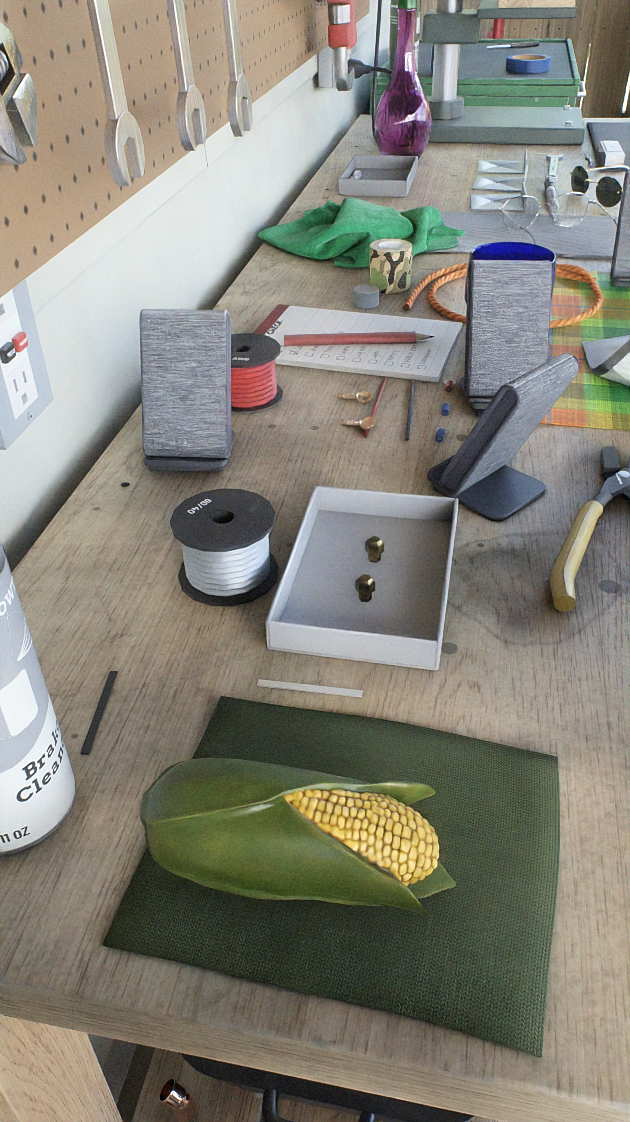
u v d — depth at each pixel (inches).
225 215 44.90
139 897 16.30
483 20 115.04
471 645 21.69
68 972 15.32
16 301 21.90
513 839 17.11
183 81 26.02
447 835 17.22
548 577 23.76
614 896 16.23
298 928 15.74
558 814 17.55
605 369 33.35
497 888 16.28
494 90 73.42
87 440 31.30
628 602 22.86
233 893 15.43
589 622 22.27
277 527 25.93
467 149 62.92
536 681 20.66
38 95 21.62
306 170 61.43
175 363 27.89
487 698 20.26
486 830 17.29
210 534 22.36
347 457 29.05
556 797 17.88
